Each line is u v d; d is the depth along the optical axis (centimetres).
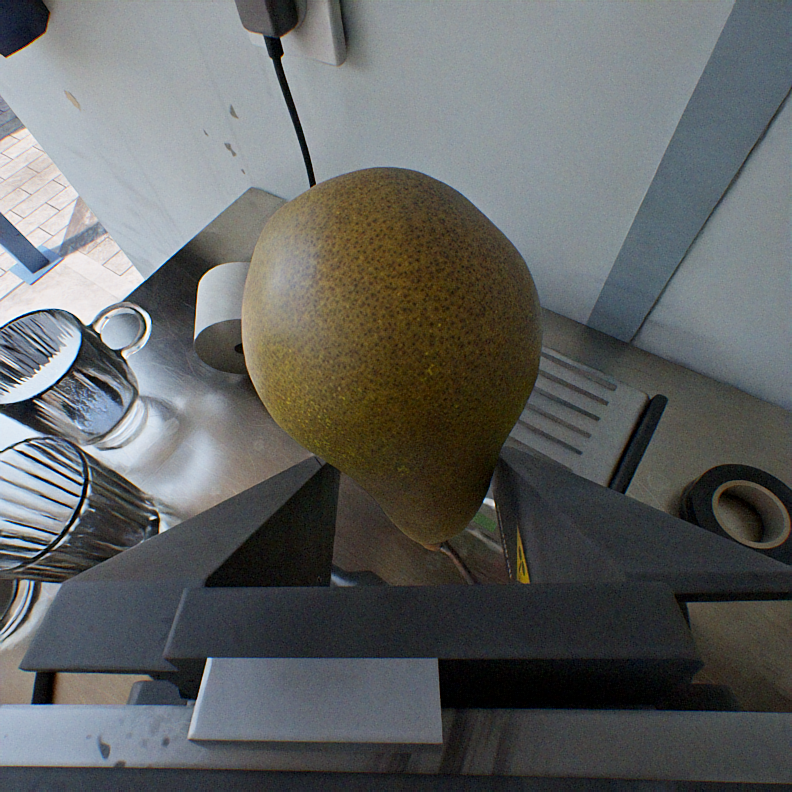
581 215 30.7
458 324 9.2
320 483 12.4
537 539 9.1
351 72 32.7
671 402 33.5
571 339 37.0
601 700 5.3
